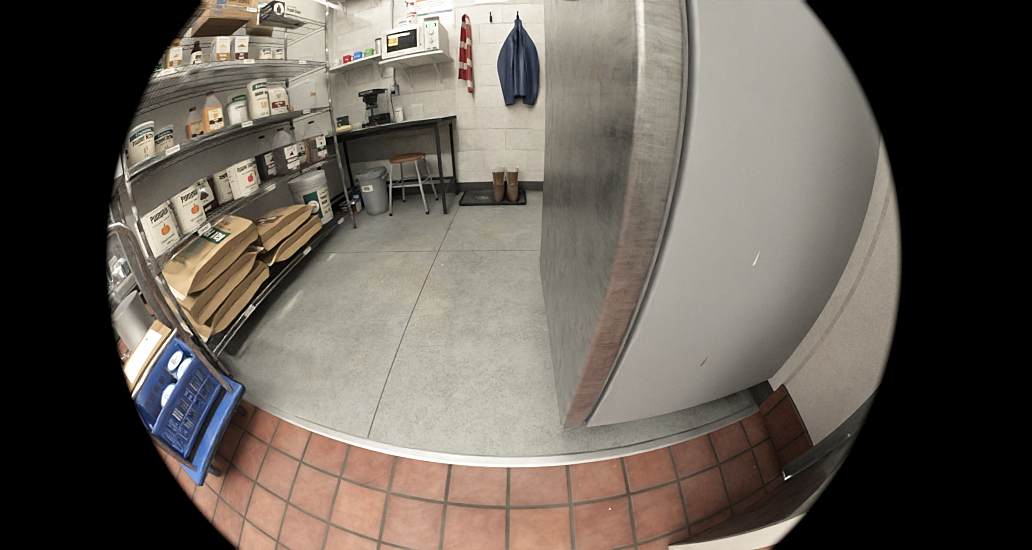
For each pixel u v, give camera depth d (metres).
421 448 0.616
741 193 0.229
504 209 2.126
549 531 0.405
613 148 0.266
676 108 0.191
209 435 0.321
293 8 0.737
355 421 0.664
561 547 0.361
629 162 0.231
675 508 0.385
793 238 0.253
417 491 0.498
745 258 0.277
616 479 0.510
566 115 0.487
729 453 0.469
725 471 0.423
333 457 0.539
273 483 0.388
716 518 0.304
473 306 1.160
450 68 1.917
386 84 1.967
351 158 2.346
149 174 0.380
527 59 1.811
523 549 0.365
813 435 0.264
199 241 0.658
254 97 0.793
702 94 0.179
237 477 0.336
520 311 1.128
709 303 0.321
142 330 0.394
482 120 2.182
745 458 0.428
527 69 1.847
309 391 0.727
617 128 0.247
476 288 1.269
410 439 0.638
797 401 0.390
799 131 0.169
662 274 0.293
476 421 0.704
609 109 0.261
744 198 0.232
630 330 0.363
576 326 0.456
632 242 0.271
